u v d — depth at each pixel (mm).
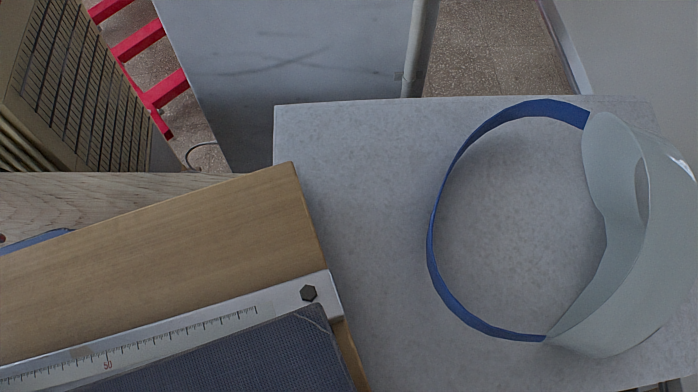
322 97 731
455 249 313
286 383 135
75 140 697
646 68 719
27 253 274
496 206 326
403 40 629
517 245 314
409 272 306
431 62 1685
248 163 896
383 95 743
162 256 277
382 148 342
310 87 705
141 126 976
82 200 529
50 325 256
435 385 277
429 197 328
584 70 711
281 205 293
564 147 346
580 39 738
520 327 291
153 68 1662
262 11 554
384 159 339
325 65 662
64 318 259
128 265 274
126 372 134
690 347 284
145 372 134
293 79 683
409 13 583
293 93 714
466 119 354
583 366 281
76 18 691
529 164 340
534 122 355
